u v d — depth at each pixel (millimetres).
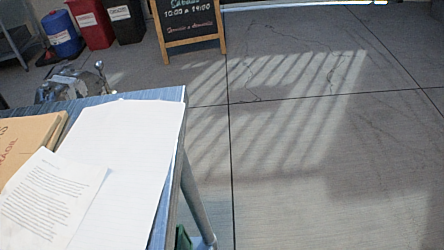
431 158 1241
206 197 1277
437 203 1059
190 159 1457
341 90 1721
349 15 2562
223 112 1697
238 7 2954
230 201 1246
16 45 2423
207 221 784
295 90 1772
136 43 2591
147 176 358
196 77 2013
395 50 2015
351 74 1835
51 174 369
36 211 320
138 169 368
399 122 1454
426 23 2348
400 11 2584
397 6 2690
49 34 2423
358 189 1194
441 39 2100
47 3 2817
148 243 290
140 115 439
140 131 420
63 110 496
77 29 3091
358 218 1091
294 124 1551
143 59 2326
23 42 2529
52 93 1098
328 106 1625
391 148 1331
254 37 2373
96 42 2556
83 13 2319
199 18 2035
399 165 1248
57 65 2514
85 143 418
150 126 425
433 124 1403
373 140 1389
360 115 1537
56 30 2410
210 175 1367
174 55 2301
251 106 1707
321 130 1492
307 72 1904
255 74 1953
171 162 373
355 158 1323
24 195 331
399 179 1191
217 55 2211
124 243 284
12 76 2554
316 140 1445
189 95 1864
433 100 1546
